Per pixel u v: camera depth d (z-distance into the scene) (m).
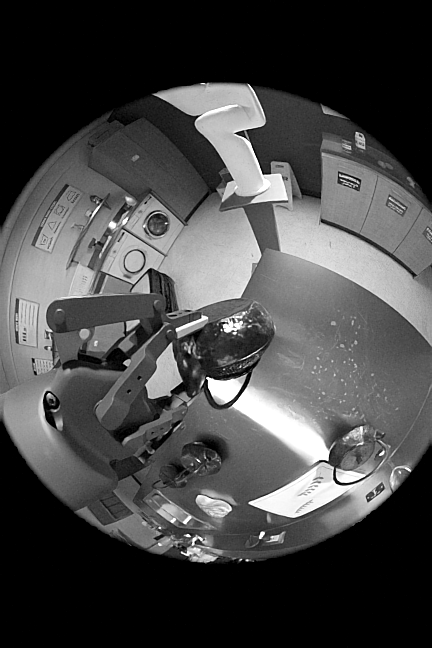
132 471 0.769
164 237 1.749
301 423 0.201
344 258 0.891
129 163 0.609
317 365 0.213
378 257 0.689
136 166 0.708
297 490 0.133
